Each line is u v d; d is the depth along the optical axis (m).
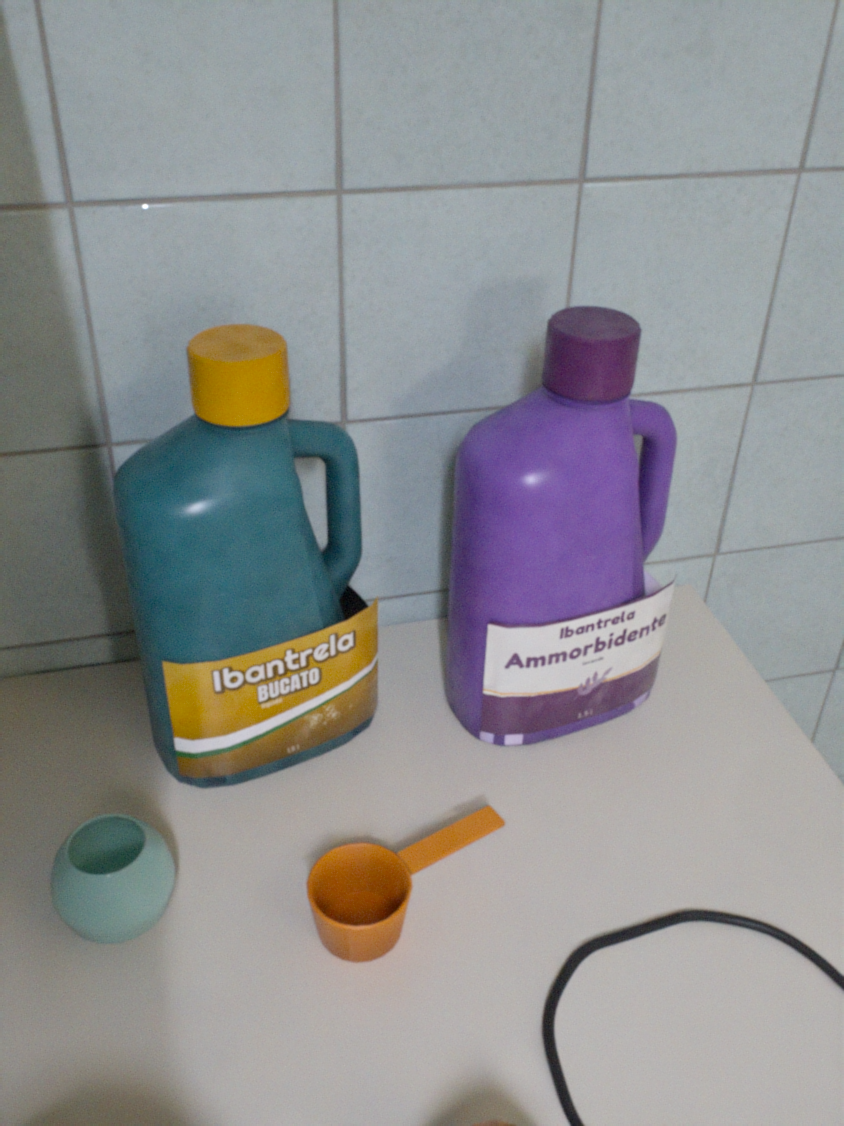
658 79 0.641
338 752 0.713
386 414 0.724
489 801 0.681
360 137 0.617
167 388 0.675
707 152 0.675
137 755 0.706
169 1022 0.552
